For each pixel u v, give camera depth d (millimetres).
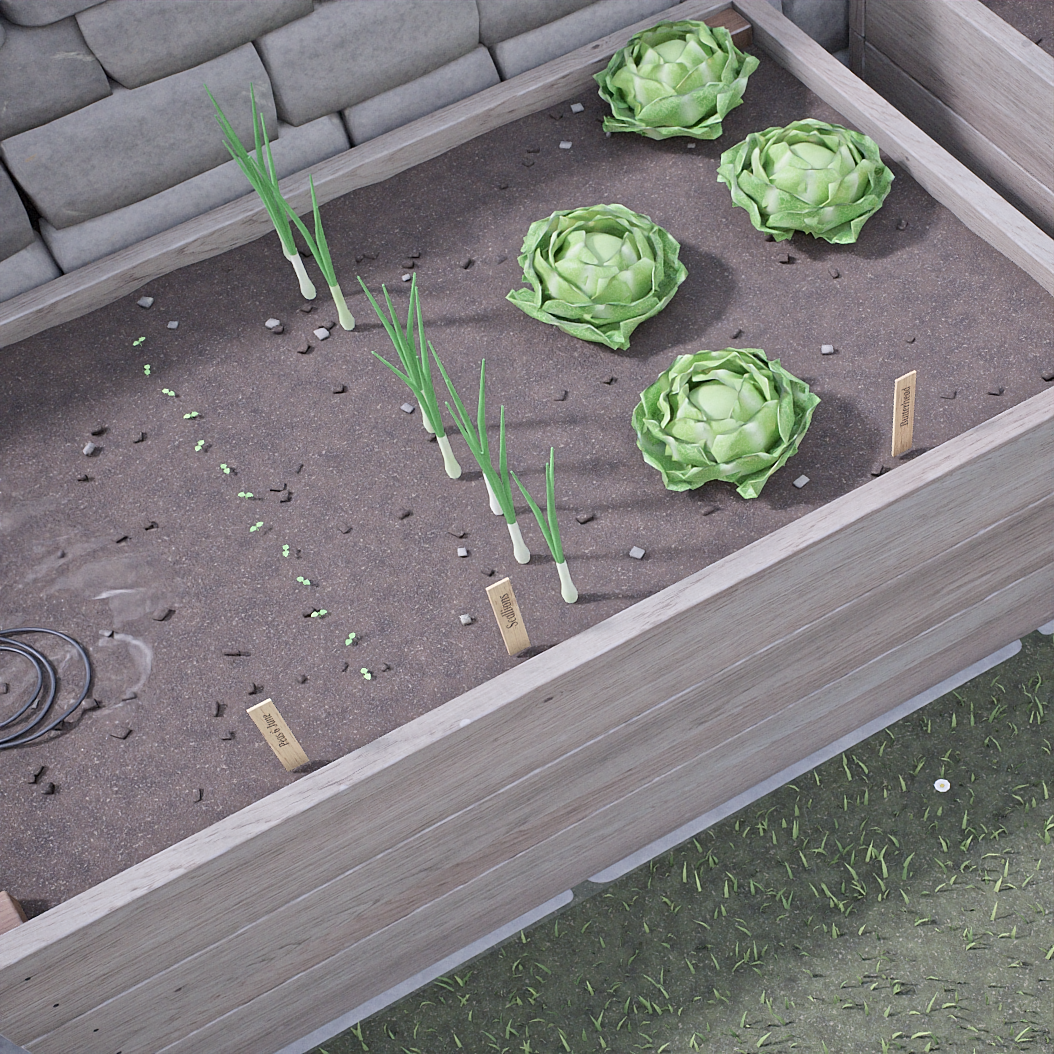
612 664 1665
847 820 2054
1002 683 2137
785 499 1760
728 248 1960
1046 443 1786
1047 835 2003
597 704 1712
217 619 1736
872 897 1999
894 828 2043
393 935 1876
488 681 1630
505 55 2087
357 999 1956
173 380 1915
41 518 1825
